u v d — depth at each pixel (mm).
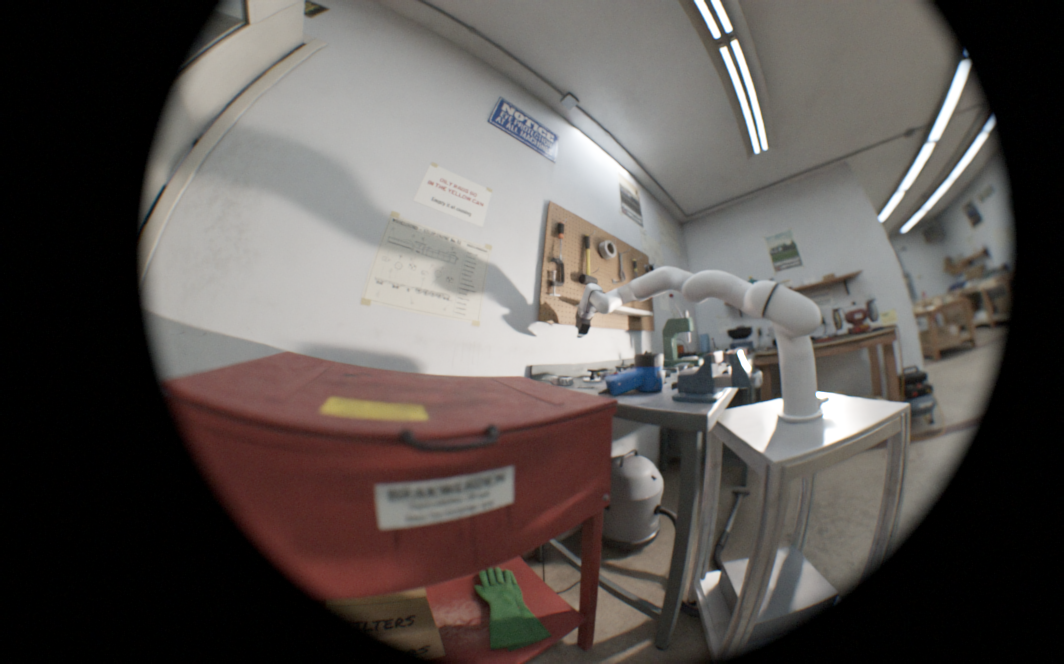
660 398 544
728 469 1022
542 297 984
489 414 309
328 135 482
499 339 803
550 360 936
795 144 1514
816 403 315
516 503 231
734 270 2341
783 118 1313
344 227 507
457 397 373
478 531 174
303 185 415
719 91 1260
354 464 127
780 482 195
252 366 135
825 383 1250
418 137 754
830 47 661
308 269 403
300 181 408
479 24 912
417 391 352
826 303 1478
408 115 731
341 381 263
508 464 254
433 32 885
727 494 766
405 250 643
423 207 723
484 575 263
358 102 570
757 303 439
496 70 1205
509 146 1118
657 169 2124
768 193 2212
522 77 1288
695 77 1201
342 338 433
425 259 687
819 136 1343
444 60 916
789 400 361
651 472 721
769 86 1107
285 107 349
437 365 614
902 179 1314
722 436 421
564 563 446
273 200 337
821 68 821
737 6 654
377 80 632
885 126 916
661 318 1809
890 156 1151
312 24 361
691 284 598
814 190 1775
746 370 432
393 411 226
